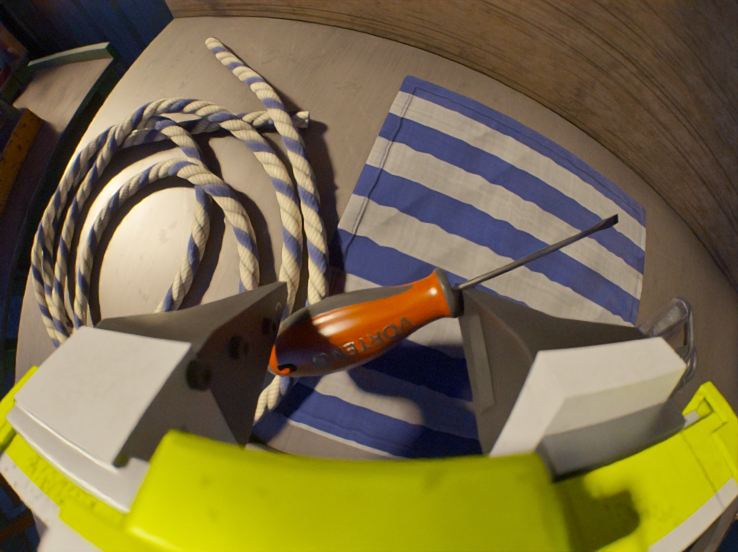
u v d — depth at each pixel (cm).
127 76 16.3
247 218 14.4
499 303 7.8
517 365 5.3
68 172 13.2
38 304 12.6
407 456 14.0
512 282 15.3
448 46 16.0
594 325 5.6
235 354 6.4
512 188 16.0
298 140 14.2
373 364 14.5
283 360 10.1
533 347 5.0
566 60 12.4
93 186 14.7
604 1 6.9
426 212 15.6
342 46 17.0
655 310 15.8
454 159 16.0
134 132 14.7
